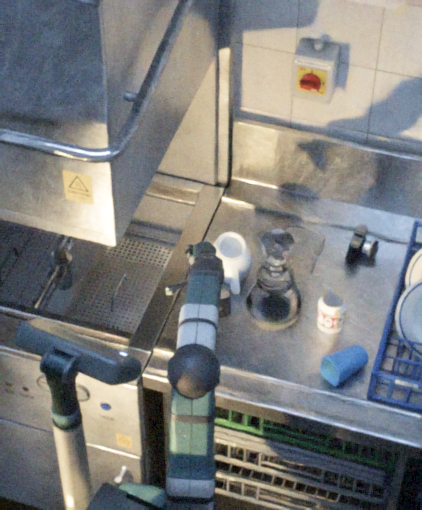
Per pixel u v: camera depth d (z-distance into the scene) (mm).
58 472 3118
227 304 2817
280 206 3103
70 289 3129
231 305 2868
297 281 2922
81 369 1917
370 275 2937
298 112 3010
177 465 2204
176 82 2553
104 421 2870
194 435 2173
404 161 2948
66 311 3073
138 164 2416
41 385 2838
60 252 3053
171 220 3225
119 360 1909
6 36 2090
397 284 2785
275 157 3075
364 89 2893
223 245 2905
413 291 2680
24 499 3285
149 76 2233
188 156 3114
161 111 2491
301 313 2851
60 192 2339
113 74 2133
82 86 2118
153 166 2529
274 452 2941
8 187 2378
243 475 3185
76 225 2395
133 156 2370
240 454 3232
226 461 3031
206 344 2165
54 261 3054
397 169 2974
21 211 2418
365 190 3058
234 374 2725
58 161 2277
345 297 2887
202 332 2189
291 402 2671
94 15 1993
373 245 2940
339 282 2920
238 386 2701
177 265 2961
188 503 2235
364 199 3081
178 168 3157
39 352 1942
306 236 3029
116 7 2066
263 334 2806
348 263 2964
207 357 2130
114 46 2103
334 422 2625
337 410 2656
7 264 3187
